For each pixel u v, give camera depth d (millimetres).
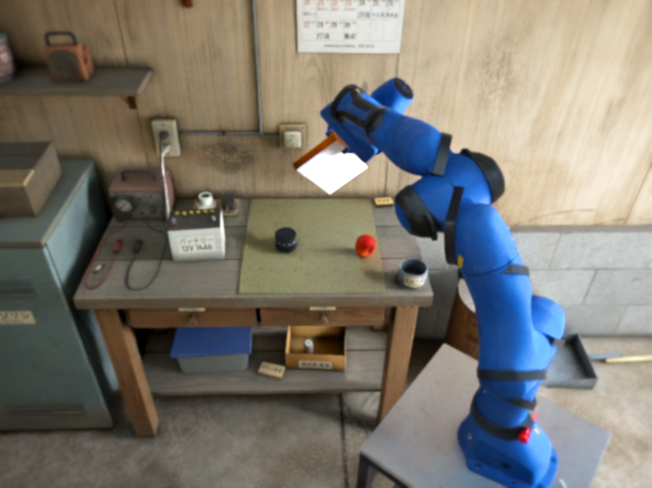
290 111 1687
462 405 1332
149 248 1643
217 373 1977
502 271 954
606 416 2063
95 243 1767
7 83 1467
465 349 1952
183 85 1623
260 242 1673
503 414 1106
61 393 1789
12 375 1724
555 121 1738
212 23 1517
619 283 2190
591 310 2281
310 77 1622
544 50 1595
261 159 1787
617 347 2341
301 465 1879
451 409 1322
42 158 1539
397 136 1090
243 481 1829
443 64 1611
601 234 2030
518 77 1643
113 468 1857
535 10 1525
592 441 1261
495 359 968
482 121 1729
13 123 1679
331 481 1836
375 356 2056
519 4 1513
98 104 1650
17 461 1869
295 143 1716
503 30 1556
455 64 1612
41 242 1407
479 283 975
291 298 1491
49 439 1938
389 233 1730
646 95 1694
